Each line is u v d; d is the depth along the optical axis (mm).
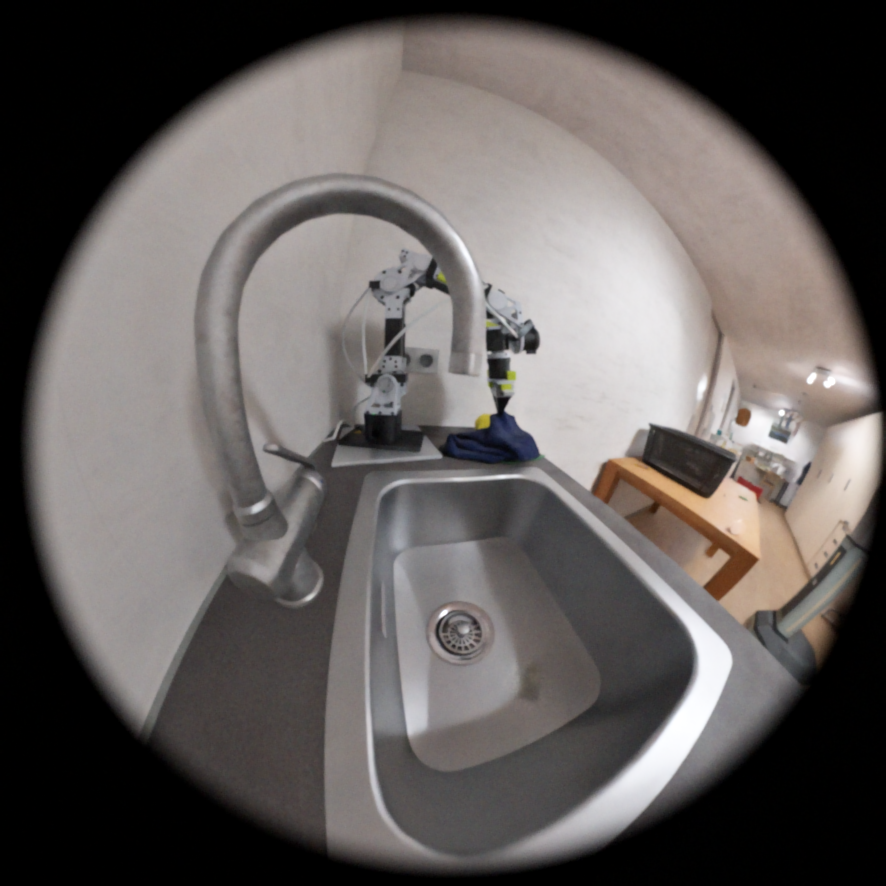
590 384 787
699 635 71
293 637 94
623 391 861
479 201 398
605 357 750
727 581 273
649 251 546
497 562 402
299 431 334
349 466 372
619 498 1302
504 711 133
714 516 440
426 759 72
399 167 292
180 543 73
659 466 948
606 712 83
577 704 122
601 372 777
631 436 1030
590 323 667
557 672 178
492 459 449
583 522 282
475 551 429
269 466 234
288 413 289
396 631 235
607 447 991
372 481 334
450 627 272
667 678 65
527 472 430
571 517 310
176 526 73
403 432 539
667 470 808
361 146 183
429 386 638
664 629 110
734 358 1321
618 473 935
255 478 96
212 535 112
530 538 415
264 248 55
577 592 260
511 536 461
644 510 1659
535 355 675
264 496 104
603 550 234
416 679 174
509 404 731
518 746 84
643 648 121
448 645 232
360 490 306
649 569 173
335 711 55
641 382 877
